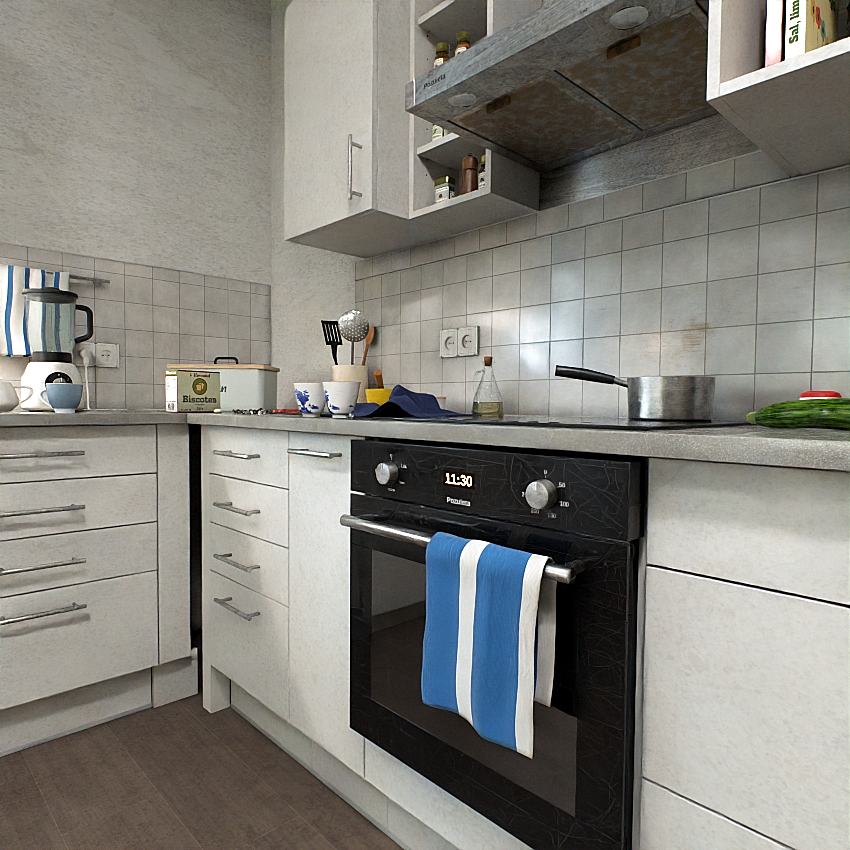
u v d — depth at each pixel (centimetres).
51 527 157.2
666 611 76.9
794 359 116.4
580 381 150.8
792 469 66.2
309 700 139.0
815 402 85.9
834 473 63.4
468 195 150.9
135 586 172.3
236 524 164.0
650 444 73.8
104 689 173.5
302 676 141.0
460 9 157.9
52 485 157.1
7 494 150.3
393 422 109.1
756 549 69.0
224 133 245.7
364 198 160.5
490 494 92.7
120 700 176.6
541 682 82.9
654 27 97.6
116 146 217.8
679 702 75.9
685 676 75.3
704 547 73.3
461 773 98.4
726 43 87.4
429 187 169.9
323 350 234.6
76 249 210.1
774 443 63.9
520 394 164.5
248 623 160.1
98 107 213.4
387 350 205.1
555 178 155.4
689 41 101.2
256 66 254.3
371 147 157.9
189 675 188.7
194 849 124.7
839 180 110.5
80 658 163.0
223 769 151.9
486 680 83.5
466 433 96.1
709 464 72.7
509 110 125.5
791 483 66.3
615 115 127.0
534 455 86.5
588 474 80.2
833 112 90.5
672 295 133.4
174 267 233.6
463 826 103.9
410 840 124.1
